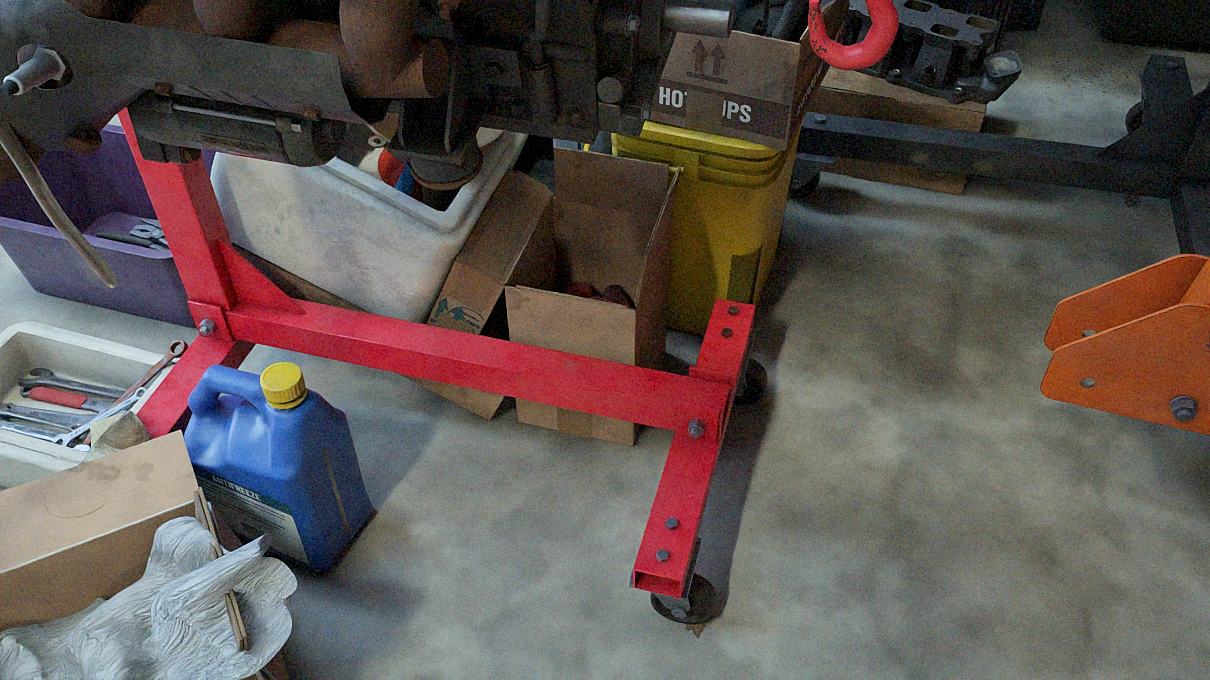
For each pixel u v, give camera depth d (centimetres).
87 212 179.6
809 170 180.2
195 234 129.1
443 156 85.0
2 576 111.0
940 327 162.7
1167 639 125.4
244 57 72.6
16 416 145.5
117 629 112.6
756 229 144.5
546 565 133.1
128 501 117.0
